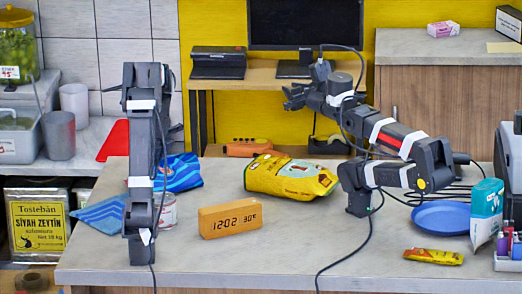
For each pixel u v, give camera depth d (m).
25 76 4.578
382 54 4.533
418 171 3.086
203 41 4.868
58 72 4.929
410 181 3.140
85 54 4.925
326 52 4.846
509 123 3.476
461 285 3.042
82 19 4.871
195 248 3.192
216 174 3.569
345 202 3.400
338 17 4.616
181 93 4.956
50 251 4.861
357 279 3.059
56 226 4.819
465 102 4.579
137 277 3.105
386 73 4.561
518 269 3.057
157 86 3.111
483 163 3.597
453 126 4.618
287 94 3.396
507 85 4.542
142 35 4.876
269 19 4.639
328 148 4.845
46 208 4.793
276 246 3.192
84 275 3.114
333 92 3.250
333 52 4.844
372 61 4.845
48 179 4.818
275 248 3.183
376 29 4.770
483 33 4.703
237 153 4.847
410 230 3.254
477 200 3.077
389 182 3.195
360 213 3.315
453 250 3.157
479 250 3.147
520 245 3.042
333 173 3.559
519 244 3.041
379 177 3.215
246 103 4.952
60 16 4.874
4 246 5.017
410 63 4.519
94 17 4.866
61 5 4.857
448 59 4.502
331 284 3.070
